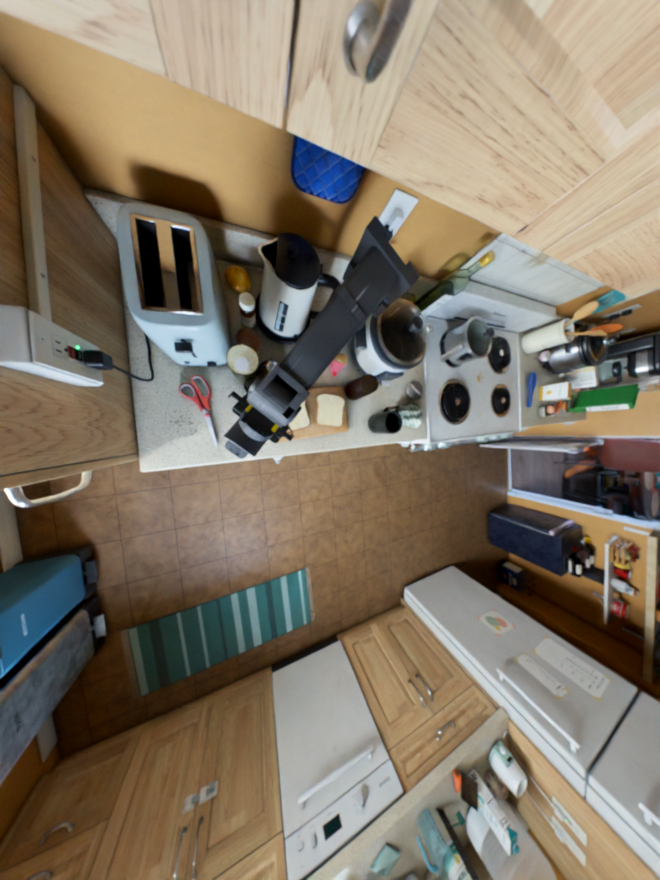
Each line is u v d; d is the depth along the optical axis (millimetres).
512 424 1054
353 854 737
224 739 1088
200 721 1164
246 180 386
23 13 83
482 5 92
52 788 929
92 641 1052
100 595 1133
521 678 1165
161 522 1241
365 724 1110
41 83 255
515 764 971
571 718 985
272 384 241
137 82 264
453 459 2199
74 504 1090
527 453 2739
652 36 103
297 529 1564
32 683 761
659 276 303
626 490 3444
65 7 83
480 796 899
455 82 114
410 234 528
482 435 958
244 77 107
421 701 1197
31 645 777
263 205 433
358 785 907
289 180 392
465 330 749
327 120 126
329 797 881
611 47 107
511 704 1097
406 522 1966
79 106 278
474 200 180
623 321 1155
